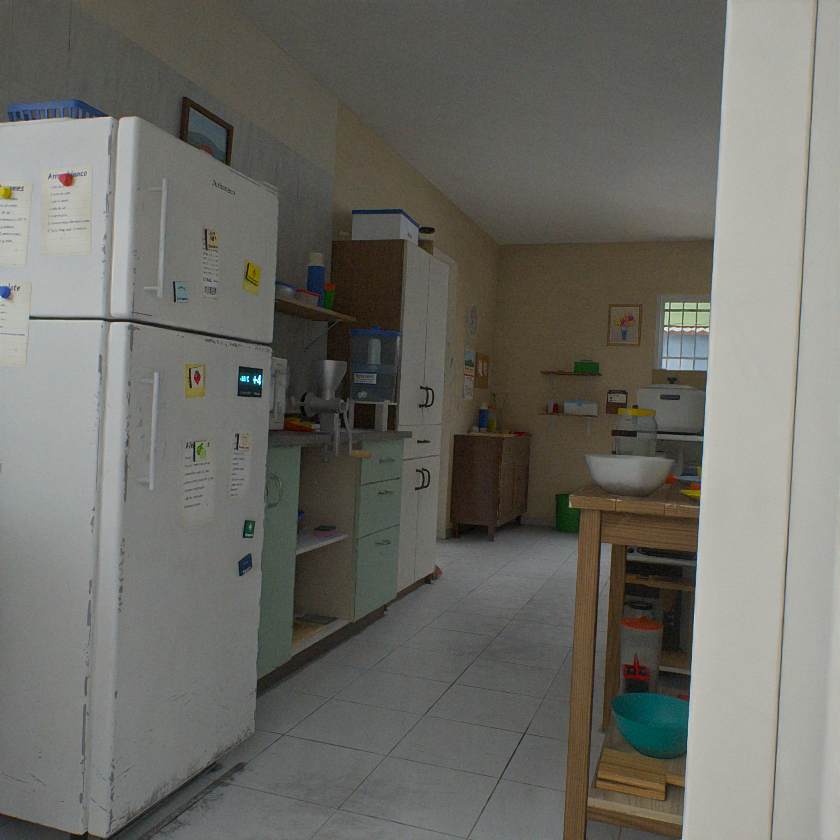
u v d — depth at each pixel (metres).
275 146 3.406
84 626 1.618
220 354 1.896
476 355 6.642
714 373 0.135
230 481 1.964
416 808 1.980
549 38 3.203
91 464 1.614
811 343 0.117
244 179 1.956
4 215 1.689
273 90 3.367
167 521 1.735
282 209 3.489
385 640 3.383
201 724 1.899
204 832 1.823
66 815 1.631
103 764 1.601
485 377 6.940
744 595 0.134
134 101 2.560
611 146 4.448
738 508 0.134
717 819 0.135
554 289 7.051
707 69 3.415
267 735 2.367
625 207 5.725
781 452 0.132
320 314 3.514
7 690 1.683
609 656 2.512
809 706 0.102
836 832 0.089
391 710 2.609
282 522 2.673
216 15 2.956
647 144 4.386
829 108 0.112
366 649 3.246
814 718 0.097
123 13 2.492
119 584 1.600
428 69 3.553
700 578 0.136
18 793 1.672
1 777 1.687
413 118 4.165
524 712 2.648
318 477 3.332
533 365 7.110
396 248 3.849
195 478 1.825
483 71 3.546
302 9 3.065
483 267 6.736
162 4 2.665
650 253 6.786
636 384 6.820
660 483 1.905
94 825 1.608
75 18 2.306
